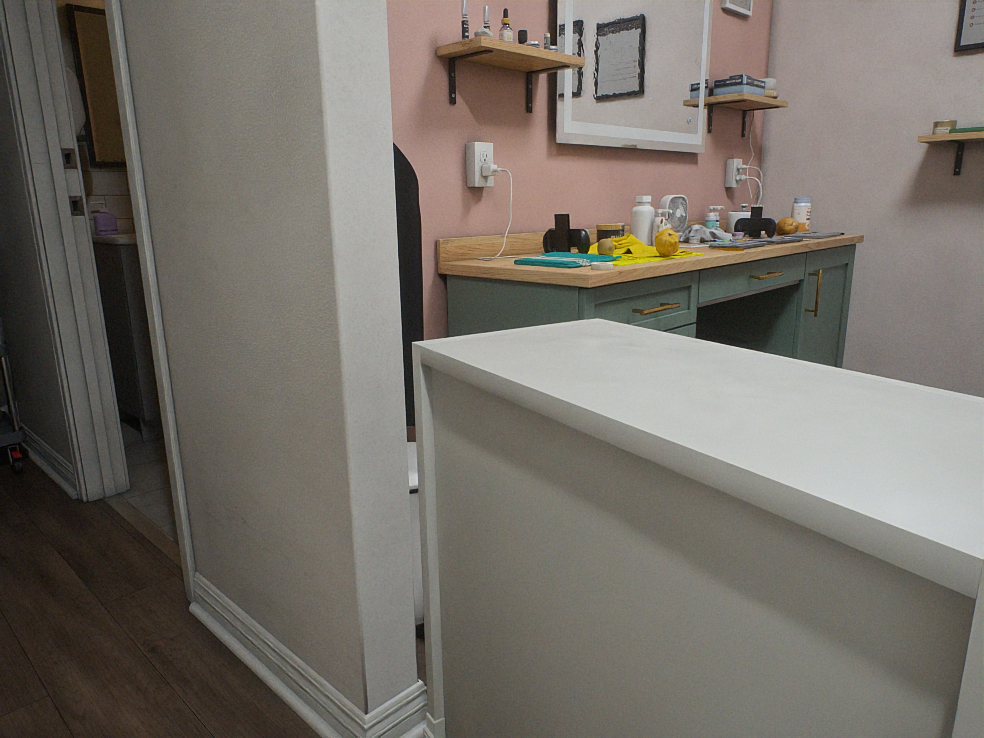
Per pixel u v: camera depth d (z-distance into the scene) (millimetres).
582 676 768
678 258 1823
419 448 1020
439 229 1816
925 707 439
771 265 2202
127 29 1371
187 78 1228
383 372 1103
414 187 1241
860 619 469
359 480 1104
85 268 2179
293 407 1177
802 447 554
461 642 1032
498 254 1823
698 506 582
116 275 2721
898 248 2777
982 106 2505
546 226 2121
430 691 1120
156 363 1565
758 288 2160
